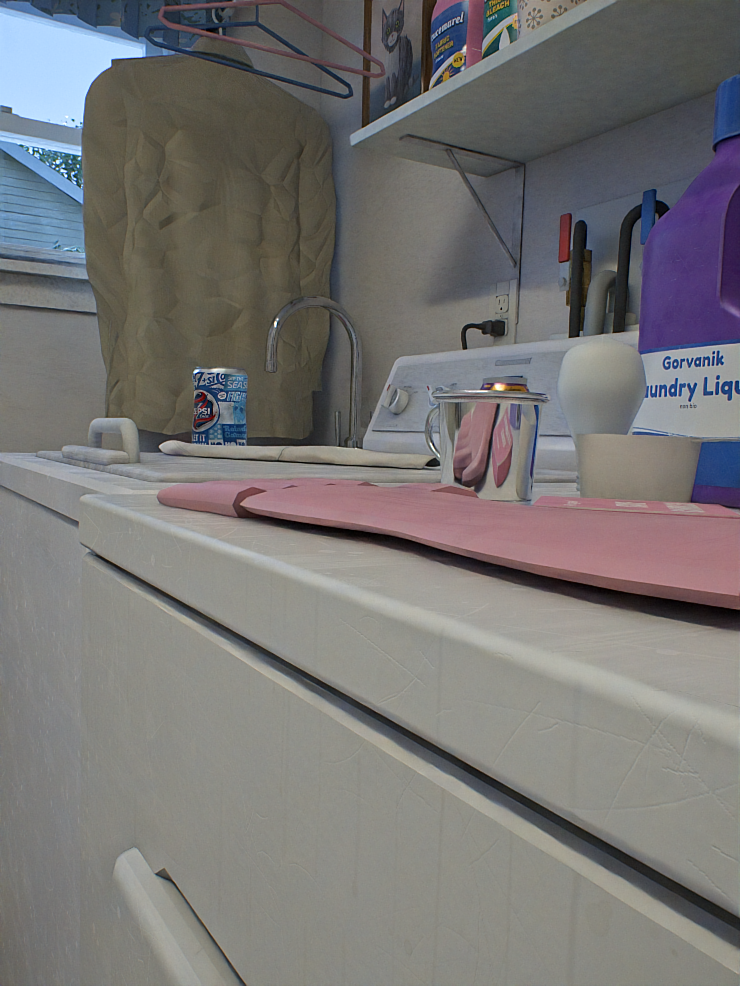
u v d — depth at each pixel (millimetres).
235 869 299
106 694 452
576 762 153
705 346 570
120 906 386
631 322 1164
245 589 283
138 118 1634
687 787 133
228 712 303
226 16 1700
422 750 205
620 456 462
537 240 1373
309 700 249
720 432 559
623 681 147
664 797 136
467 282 1531
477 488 486
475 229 1509
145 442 1861
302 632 247
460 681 182
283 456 940
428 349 1637
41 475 788
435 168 1611
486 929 179
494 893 177
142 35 1736
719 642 176
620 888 149
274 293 1810
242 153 1736
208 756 321
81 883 509
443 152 1354
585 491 485
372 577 241
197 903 333
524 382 862
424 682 194
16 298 1694
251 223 1761
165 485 594
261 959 280
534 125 1225
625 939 146
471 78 1077
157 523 369
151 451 1869
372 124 1284
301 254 1846
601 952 151
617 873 151
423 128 1252
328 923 240
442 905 192
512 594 222
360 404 1762
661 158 1161
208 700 320
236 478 662
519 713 166
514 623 187
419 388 1313
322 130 1836
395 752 210
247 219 1755
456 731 184
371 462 889
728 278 561
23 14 1757
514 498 489
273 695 270
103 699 458
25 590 895
